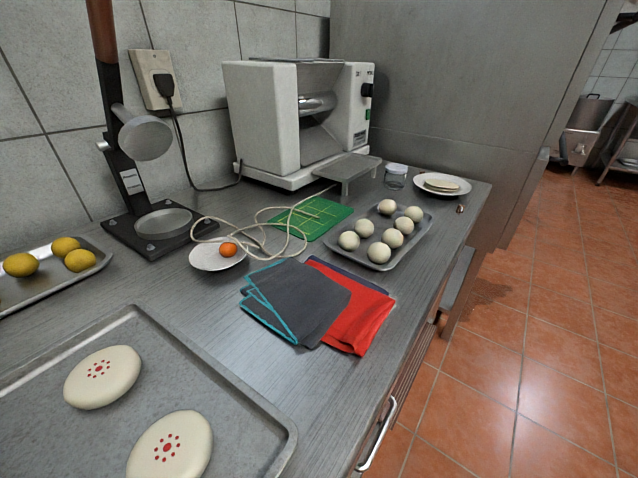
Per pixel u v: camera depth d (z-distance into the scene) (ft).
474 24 2.451
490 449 3.180
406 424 3.374
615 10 2.028
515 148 2.691
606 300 5.210
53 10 1.584
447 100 2.832
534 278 5.684
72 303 1.358
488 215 3.113
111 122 1.554
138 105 2.075
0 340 1.179
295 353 1.162
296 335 1.177
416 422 3.396
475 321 4.719
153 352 1.135
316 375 1.085
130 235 1.781
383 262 1.614
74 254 1.475
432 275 1.597
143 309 1.246
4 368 1.077
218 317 1.308
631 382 3.887
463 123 2.844
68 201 1.924
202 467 0.783
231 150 2.879
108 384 0.944
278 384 1.052
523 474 2.996
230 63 2.105
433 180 2.644
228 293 1.439
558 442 3.255
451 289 4.489
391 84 3.065
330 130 2.981
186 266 1.610
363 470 1.105
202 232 1.858
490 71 2.535
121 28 1.851
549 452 3.170
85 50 1.745
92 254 1.540
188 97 2.351
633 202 8.888
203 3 2.206
